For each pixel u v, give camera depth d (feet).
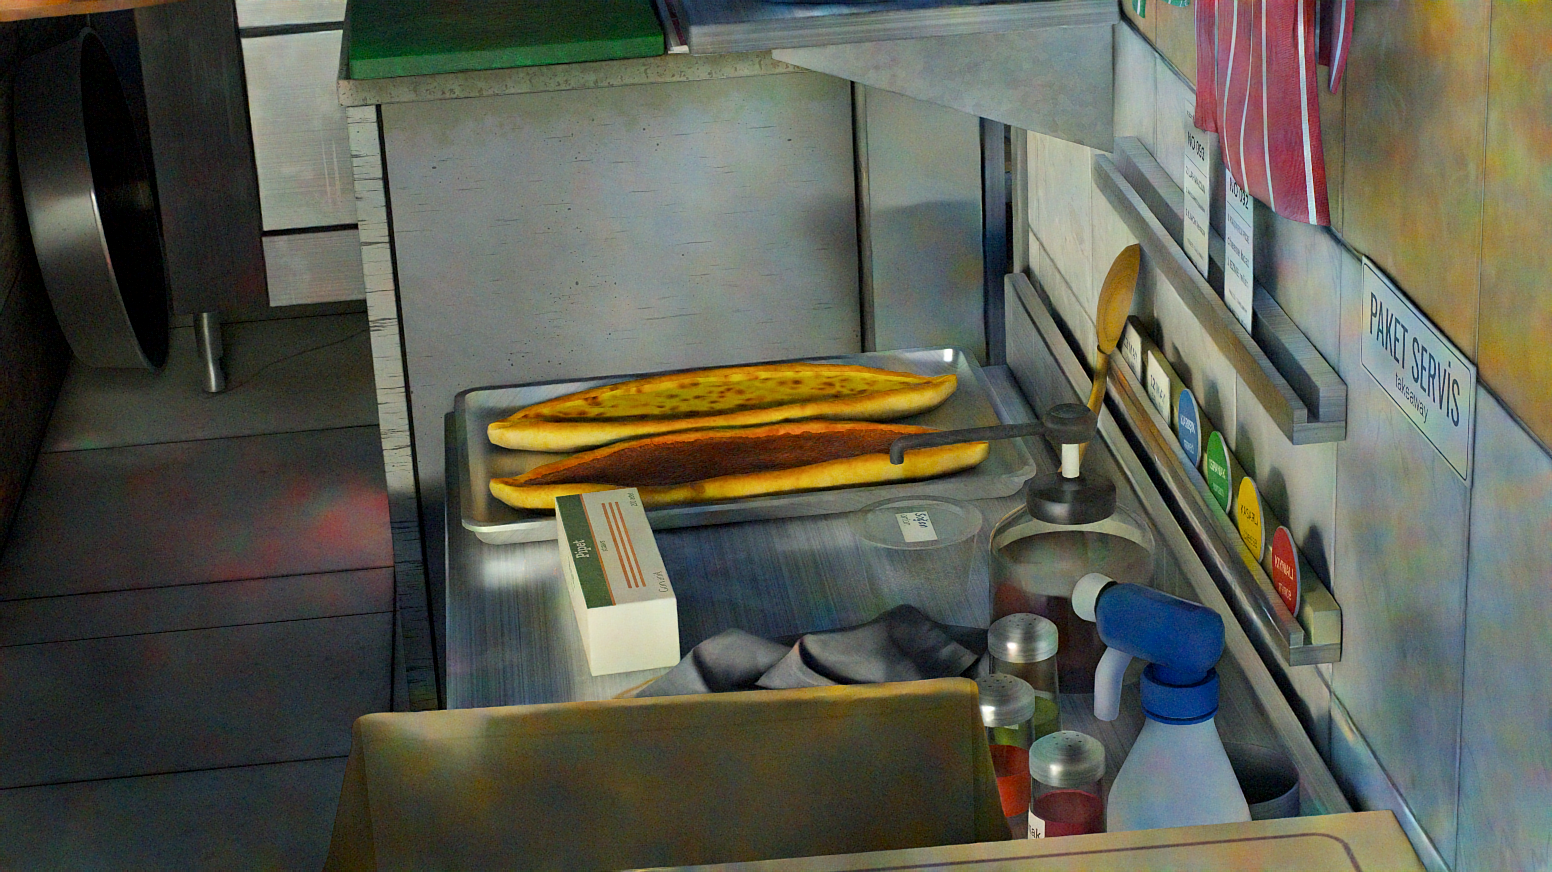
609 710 3.813
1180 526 6.442
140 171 17.643
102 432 16.084
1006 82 6.697
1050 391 7.398
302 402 16.369
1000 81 6.695
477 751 3.827
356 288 16.320
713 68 11.558
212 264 16.166
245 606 13.812
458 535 7.113
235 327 17.647
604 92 11.560
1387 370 4.763
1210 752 4.580
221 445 15.807
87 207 15.759
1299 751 5.312
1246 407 5.755
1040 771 5.340
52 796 12.120
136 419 16.248
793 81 11.628
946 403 7.757
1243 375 5.353
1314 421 5.048
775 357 12.042
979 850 2.567
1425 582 4.685
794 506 7.075
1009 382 7.909
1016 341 7.843
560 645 6.501
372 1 12.326
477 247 11.733
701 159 11.703
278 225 16.134
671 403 7.682
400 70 11.403
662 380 7.803
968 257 11.446
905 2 6.578
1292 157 4.473
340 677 13.041
